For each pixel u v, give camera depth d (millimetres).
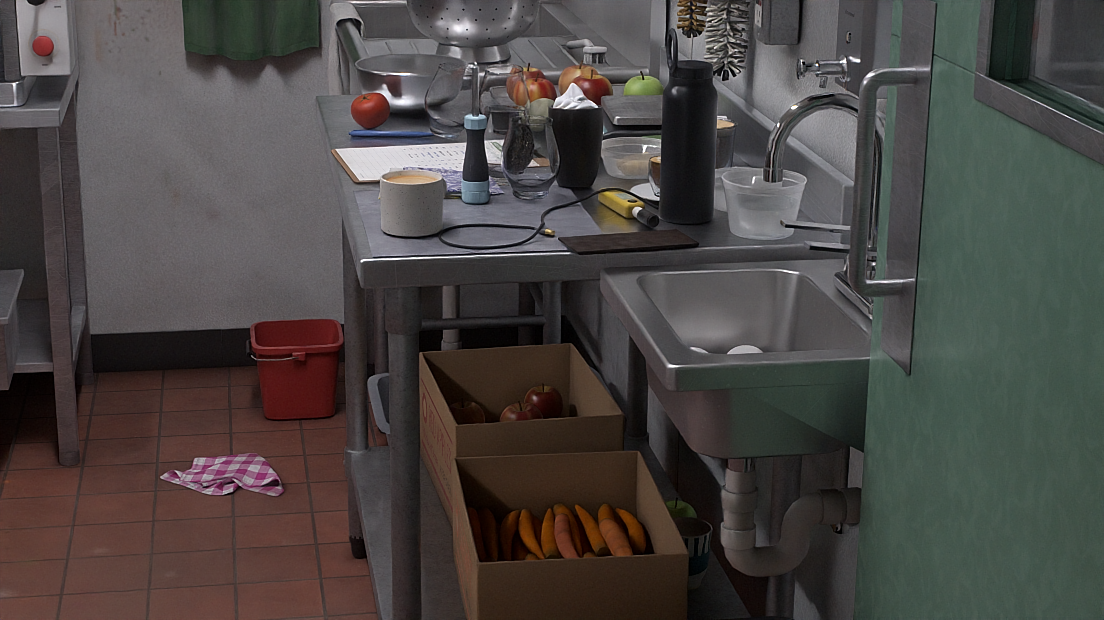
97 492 4002
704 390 2128
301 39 4506
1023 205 1676
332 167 3022
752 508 2382
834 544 2744
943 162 1859
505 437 3233
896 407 2019
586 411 3529
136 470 4120
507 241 2552
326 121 3279
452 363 3587
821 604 2817
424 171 2608
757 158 2951
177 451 4227
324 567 3669
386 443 4288
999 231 1730
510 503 3186
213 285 4700
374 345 4290
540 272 2511
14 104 3903
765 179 2270
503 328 4857
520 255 2501
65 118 4432
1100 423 1543
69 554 3710
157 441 4282
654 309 2311
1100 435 1544
